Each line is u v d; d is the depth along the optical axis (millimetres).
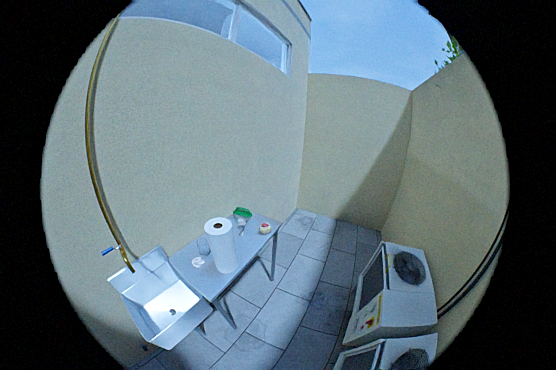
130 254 443
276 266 1629
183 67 476
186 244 804
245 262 754
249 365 539
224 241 586
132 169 437
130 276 409
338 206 2492
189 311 432
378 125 1729
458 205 440
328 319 971
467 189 351
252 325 929
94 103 165
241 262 751
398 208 1678
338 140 2128
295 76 1571
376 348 264
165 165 597
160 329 357
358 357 310
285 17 921
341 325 882
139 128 417
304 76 1825
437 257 539
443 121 613
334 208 2541
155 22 172
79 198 190
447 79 331
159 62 351
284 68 1429
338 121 2019
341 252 1828
